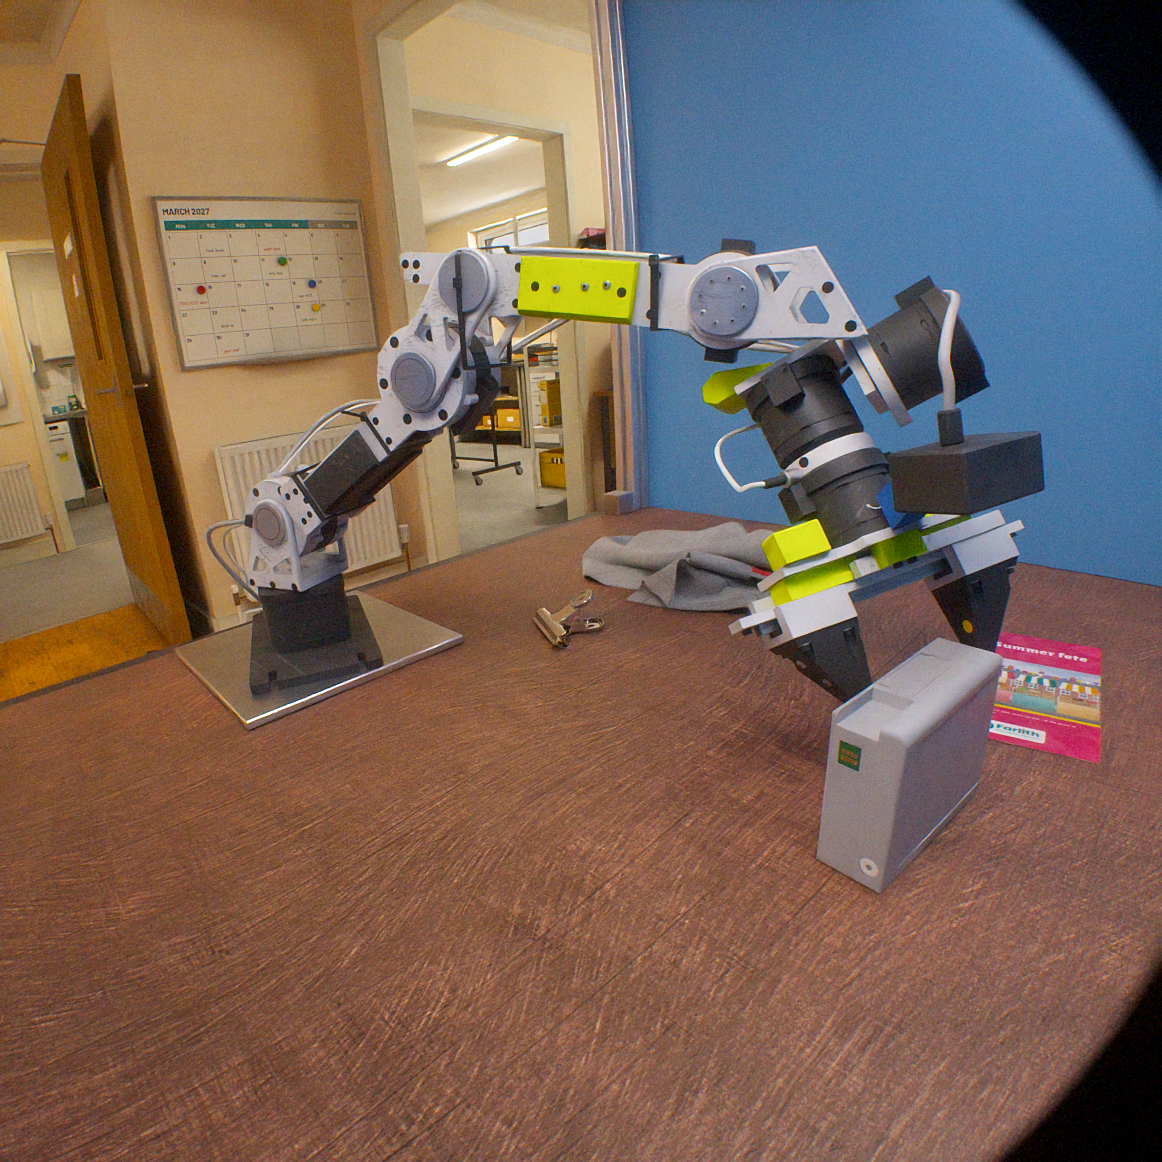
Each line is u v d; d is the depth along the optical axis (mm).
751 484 410
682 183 988
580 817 438
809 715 521
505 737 538
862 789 340
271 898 393
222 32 2198
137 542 2682
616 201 1044
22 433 4312
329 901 387
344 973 337
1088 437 681
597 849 408
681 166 981
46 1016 314
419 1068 283
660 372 1119
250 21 2249
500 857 410
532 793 467
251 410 2556
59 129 2108
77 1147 246
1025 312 697
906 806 334
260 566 2591
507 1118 258
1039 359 700
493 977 327
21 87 2508
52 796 511
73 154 1988
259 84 2324
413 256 502
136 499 2439
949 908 327
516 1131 252
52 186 2450
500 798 465
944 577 404
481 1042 293
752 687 573
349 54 2514
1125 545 676
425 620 770
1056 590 684
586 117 3367
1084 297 645
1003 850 357
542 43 3100
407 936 358
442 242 8143
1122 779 391
